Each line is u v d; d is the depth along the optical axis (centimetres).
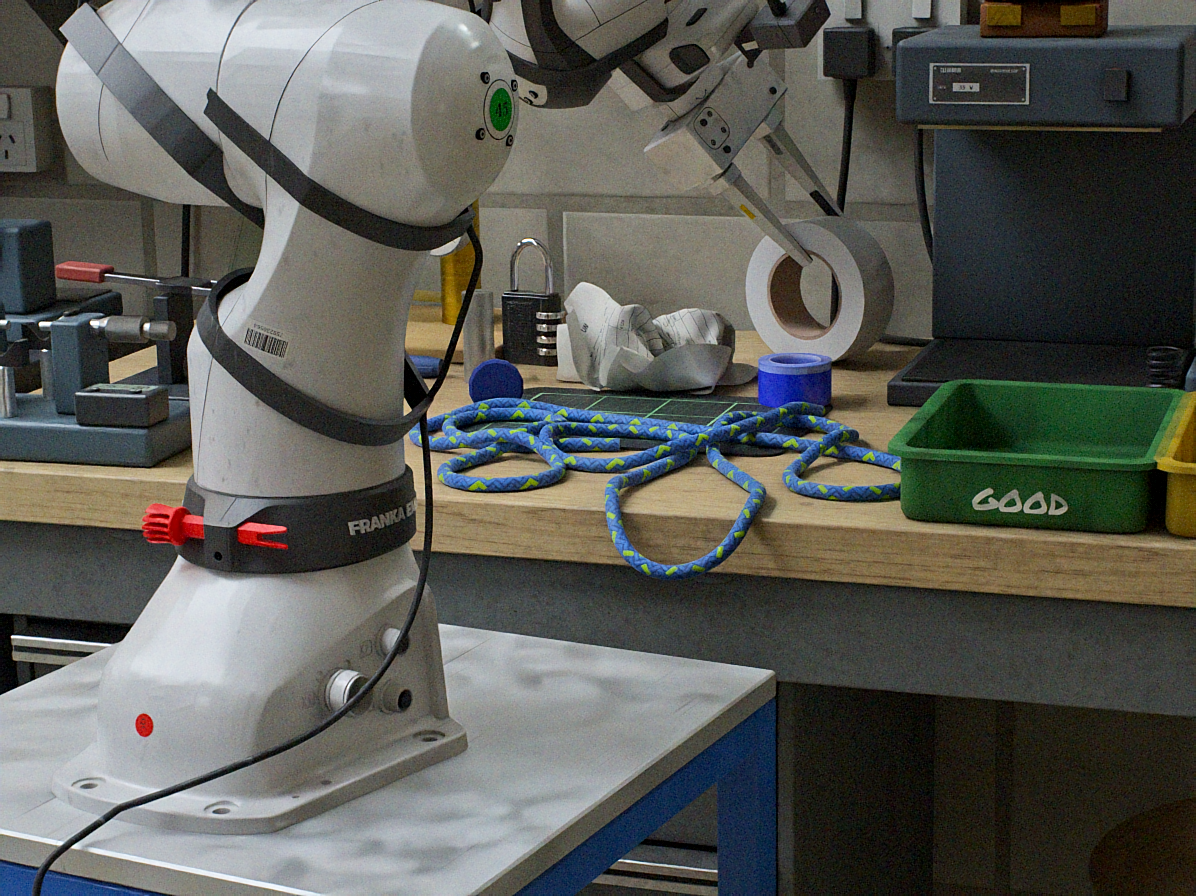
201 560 123.0
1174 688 141.4
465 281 202.6
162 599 123.4
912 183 201.6
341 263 118.9
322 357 120.9
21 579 165.1
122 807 116.3
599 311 183.7
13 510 162.6
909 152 201.1
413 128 114.5
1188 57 168.7
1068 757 208.6
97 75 121.5
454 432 166.3
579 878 118.6
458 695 135.4
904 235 202.9
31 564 164.5
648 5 171.4
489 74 116.5
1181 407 153.0
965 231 188.5
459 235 123.0
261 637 119.7
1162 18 192.3
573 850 118.1
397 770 122.8
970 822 212.7
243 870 111.9
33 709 134.4
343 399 122.0
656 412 174.4
